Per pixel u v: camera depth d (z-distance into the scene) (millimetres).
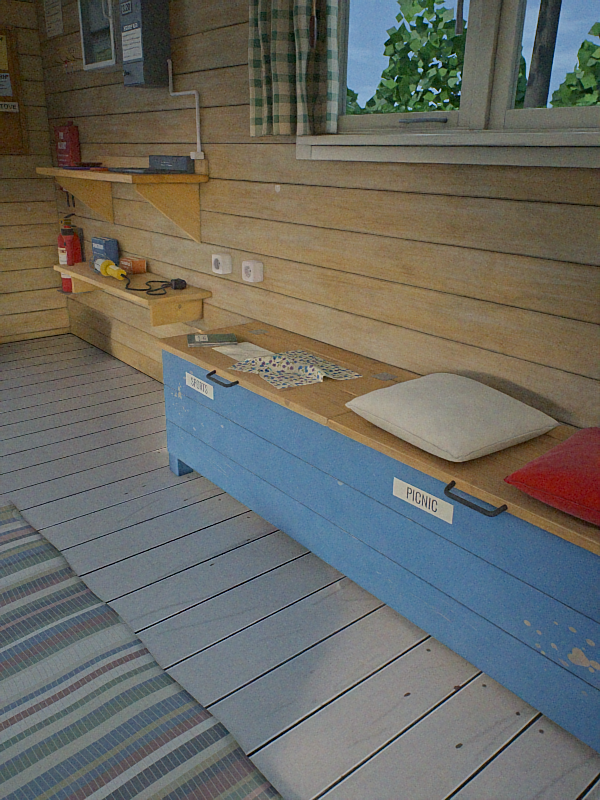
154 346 2943
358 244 1816
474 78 1470
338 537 1509
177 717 1207
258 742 1171
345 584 1605
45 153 3392
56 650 1367
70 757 1129
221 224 2322
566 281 1368
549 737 1192
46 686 1277
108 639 1396
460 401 1284
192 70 2264
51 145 3391
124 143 2777
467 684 1308
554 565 1069
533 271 1421
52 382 2956
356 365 1793
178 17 2262
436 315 1655
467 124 1508
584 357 1372
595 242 1304
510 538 1127
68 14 2921
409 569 1343
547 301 1410
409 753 1155
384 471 1341
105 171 2442
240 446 1767
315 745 1168
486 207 1479
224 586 1589
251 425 1701
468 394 1317
